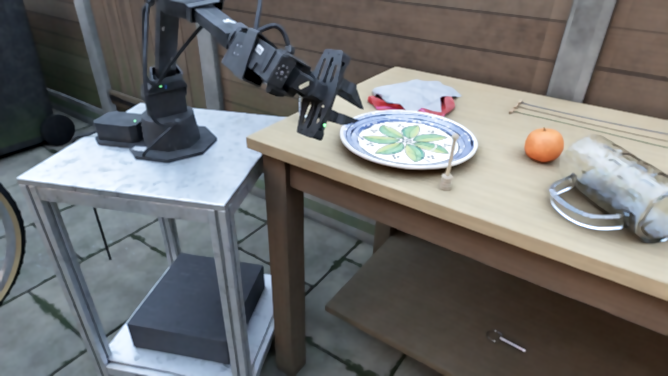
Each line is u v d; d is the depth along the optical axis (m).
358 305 1.428
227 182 0.942
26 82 2.554
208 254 1.912
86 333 1.198
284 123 1.058
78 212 2.162
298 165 0.928
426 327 1.357
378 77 1.404
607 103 1.232
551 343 1.316
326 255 1.927
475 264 1.619
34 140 2.702
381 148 0.924
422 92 1.188
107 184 0.923
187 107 1.095
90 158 1.021
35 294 1.684
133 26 2.336
